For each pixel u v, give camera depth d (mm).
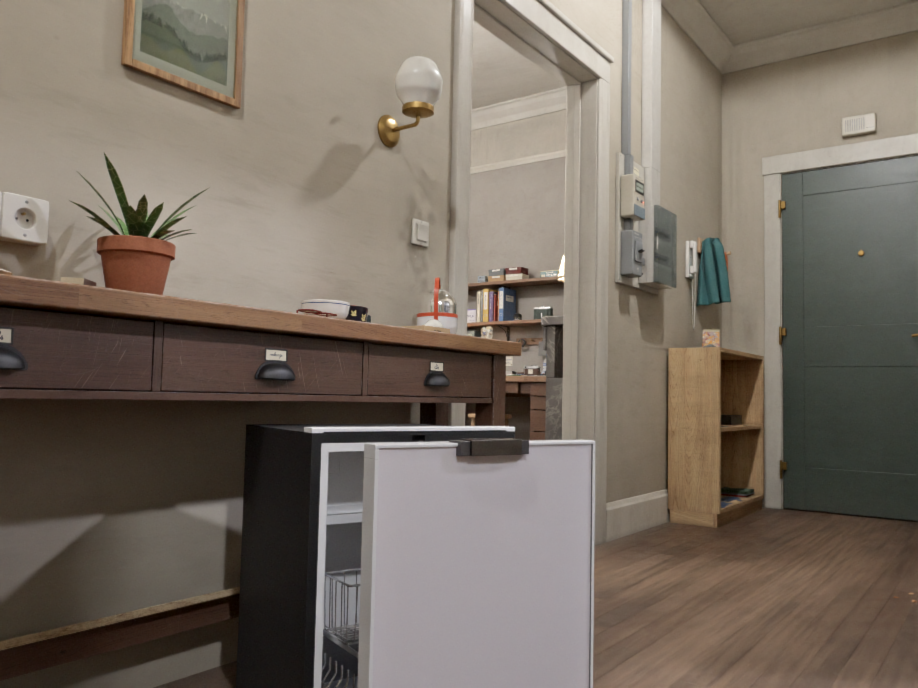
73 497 1523
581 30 3314
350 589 1708
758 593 2583
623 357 3680
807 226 4672
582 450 1360
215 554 1789
